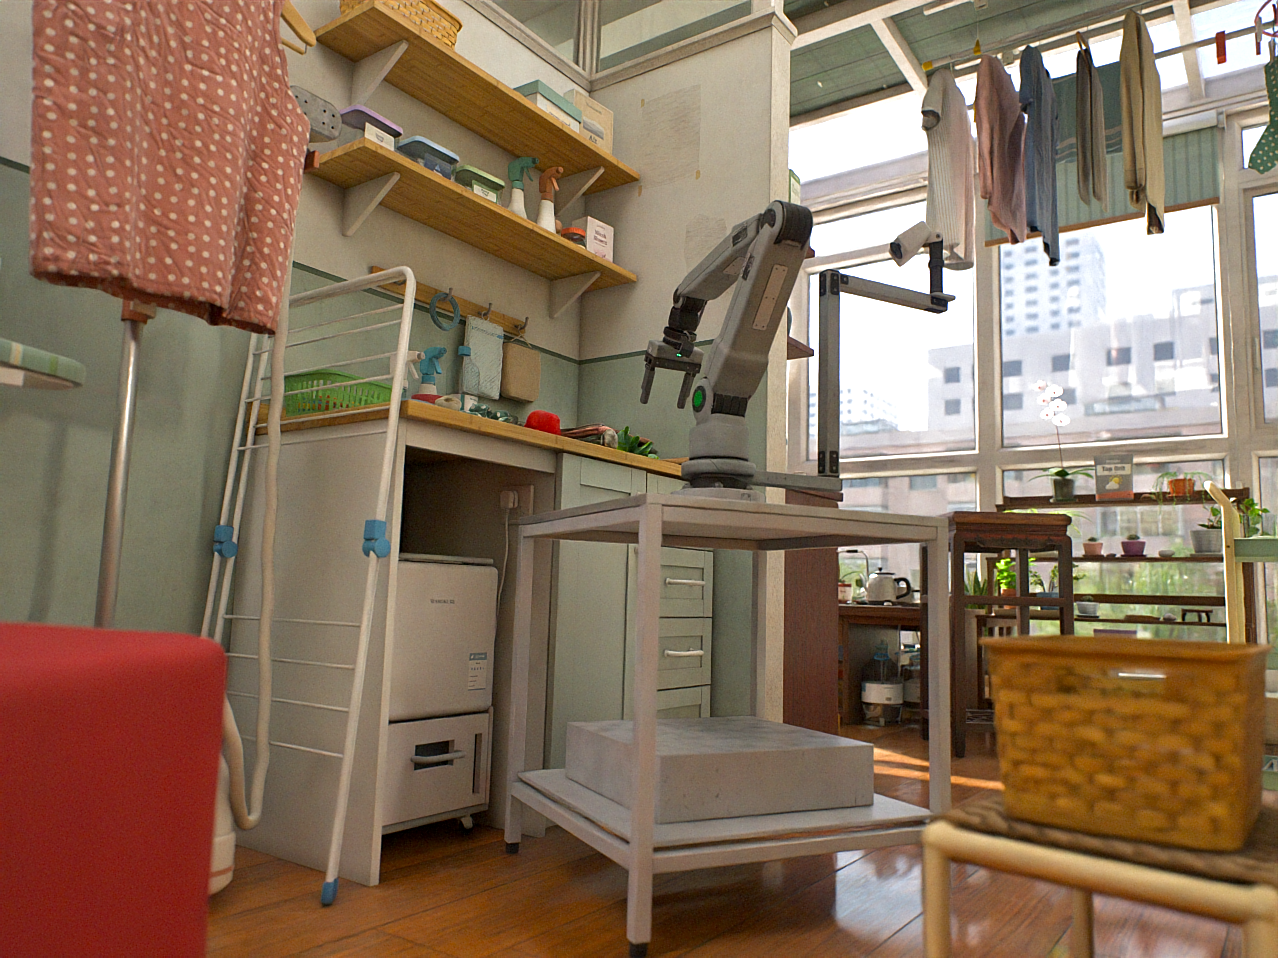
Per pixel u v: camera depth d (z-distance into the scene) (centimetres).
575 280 265.9
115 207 130.6
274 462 165.9
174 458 178.2
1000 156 337.5
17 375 122.7
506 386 246.8
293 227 159.1
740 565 240.3
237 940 128.8
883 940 136.2
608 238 272.2
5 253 156.3
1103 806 83.2
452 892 152.1
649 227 270.8
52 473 160.6
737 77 258.8
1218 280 409.6
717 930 138.3
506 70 260.2
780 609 241.5
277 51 156.5
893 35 386.0
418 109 232.9
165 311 178.1
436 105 235.0
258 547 183.4
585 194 284.6
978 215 474.1
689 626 233.2
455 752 181.8
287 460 181.2
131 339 146.1
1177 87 422.6
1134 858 78.3
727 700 238.0
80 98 130.3
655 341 189.4
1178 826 79.8
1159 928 144.9
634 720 131.2
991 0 370.3
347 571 166.5
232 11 147.6
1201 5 358.8
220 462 185.8
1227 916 71.0
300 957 123.6
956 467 465.8
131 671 65.6
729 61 261.0
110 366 169.3
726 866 171.6
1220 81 412.7
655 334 265.0
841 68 419.2
